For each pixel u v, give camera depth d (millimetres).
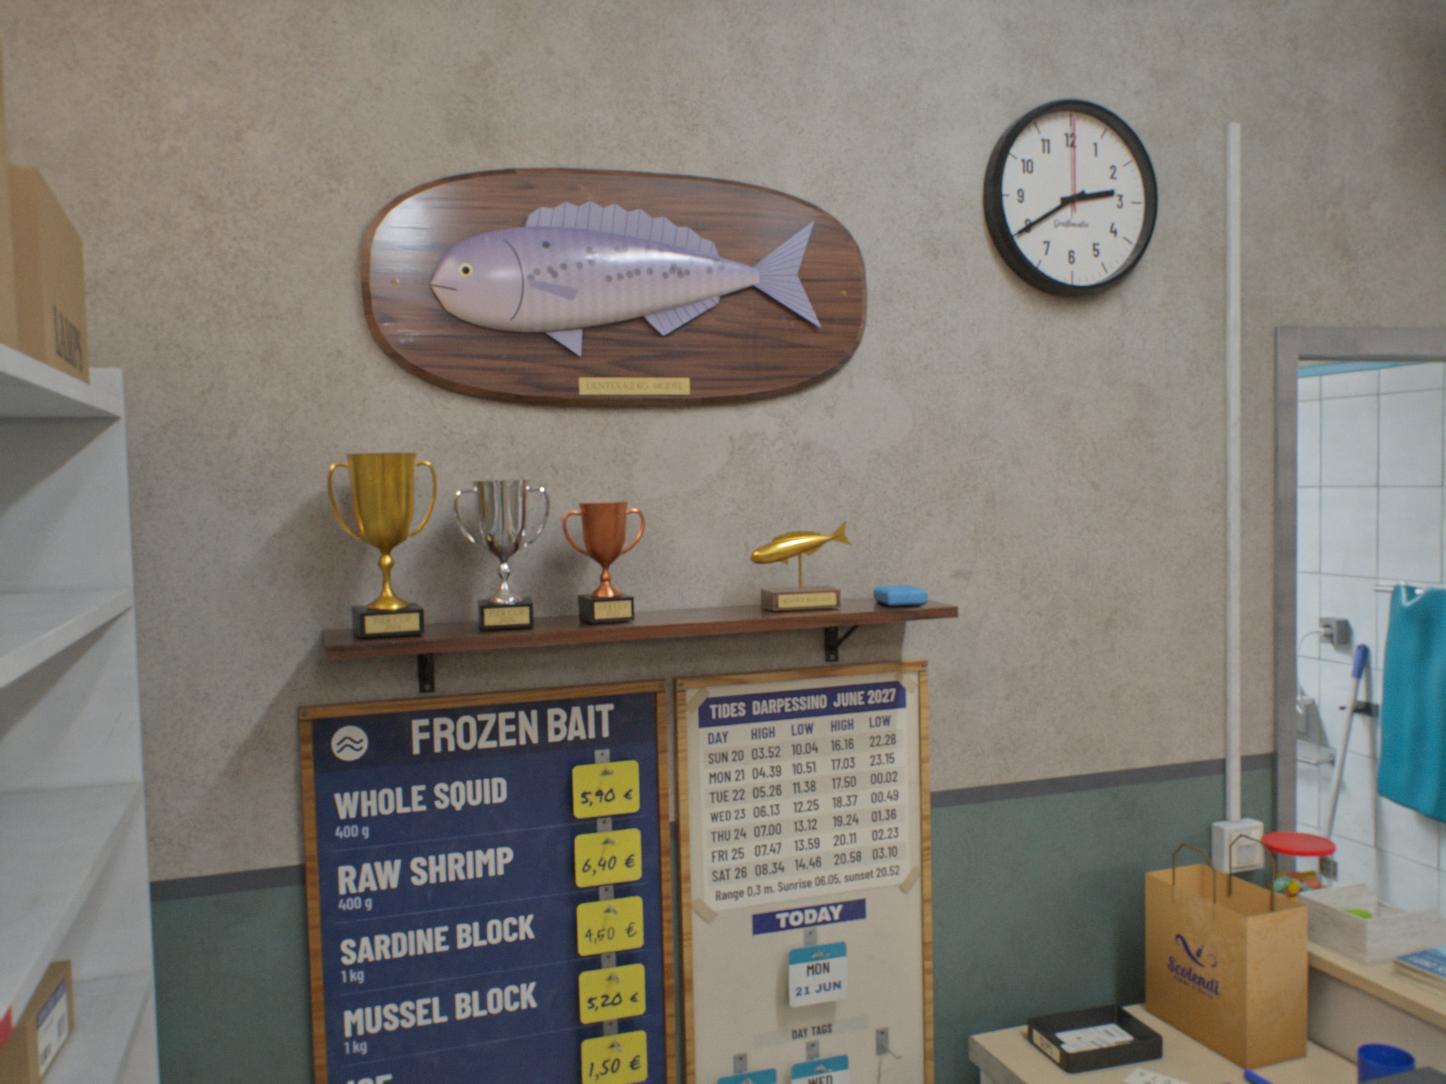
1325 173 2243
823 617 1782
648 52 1833
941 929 2063
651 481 1866
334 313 1710
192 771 1680
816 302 1916
